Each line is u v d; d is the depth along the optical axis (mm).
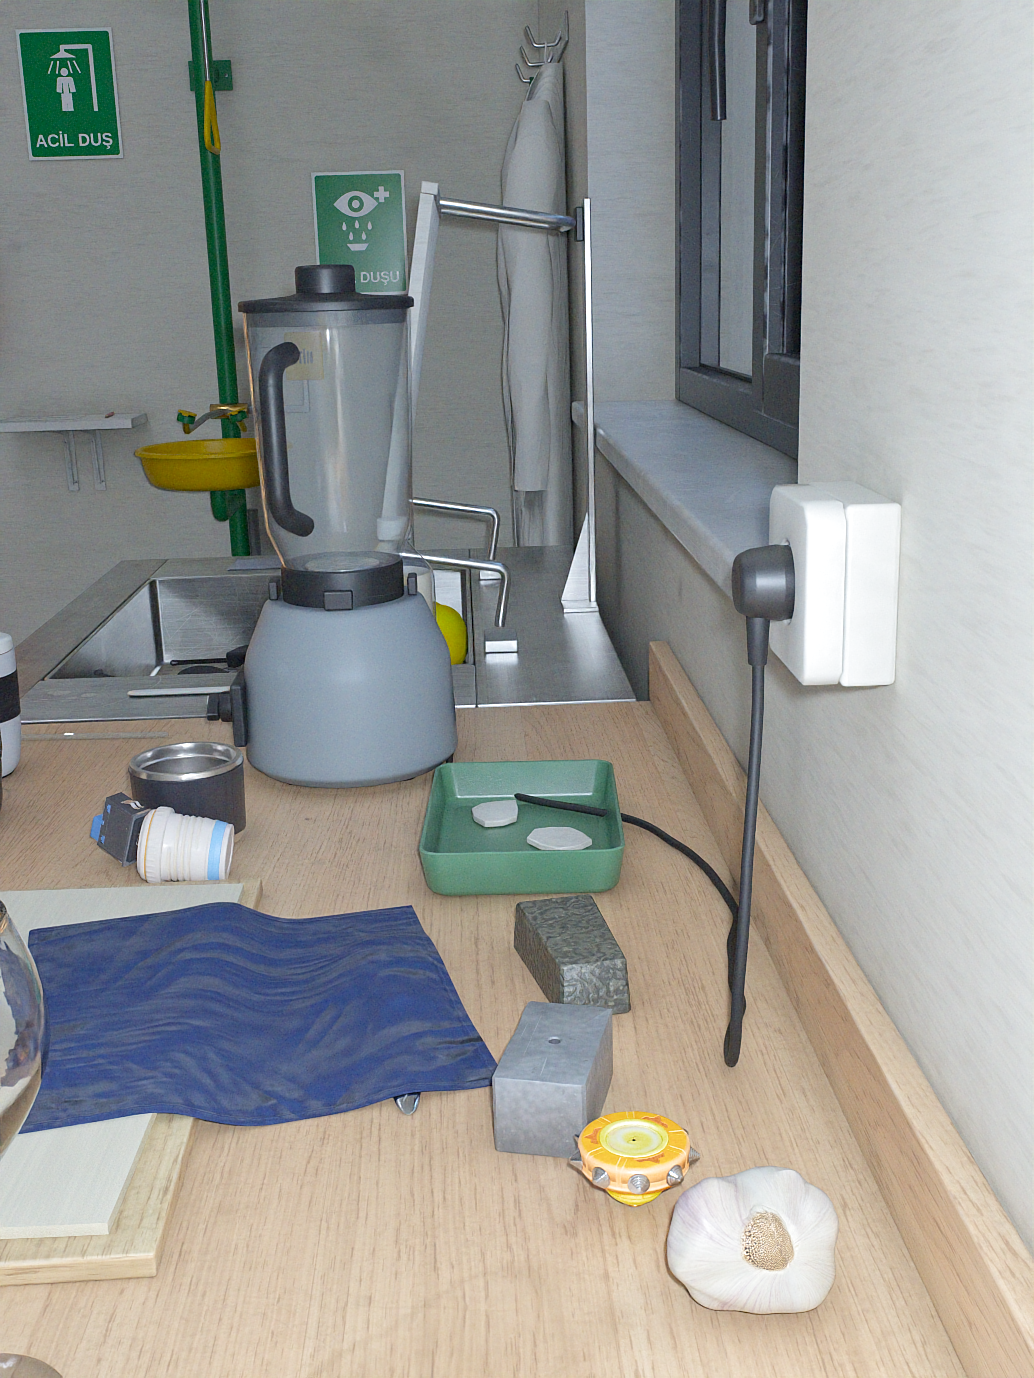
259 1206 681
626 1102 758
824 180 785
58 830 1171
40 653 1760
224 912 956
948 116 586
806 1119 738
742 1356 577
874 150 690
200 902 978
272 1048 819
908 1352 577
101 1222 642
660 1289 617
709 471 1383
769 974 893
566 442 2553
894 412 674
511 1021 845
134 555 3453
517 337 2431
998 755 557
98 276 3290
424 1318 604
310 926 977
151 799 1097
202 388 3361
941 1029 639
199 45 3064
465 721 1433
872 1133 686
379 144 3241
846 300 750
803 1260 586
